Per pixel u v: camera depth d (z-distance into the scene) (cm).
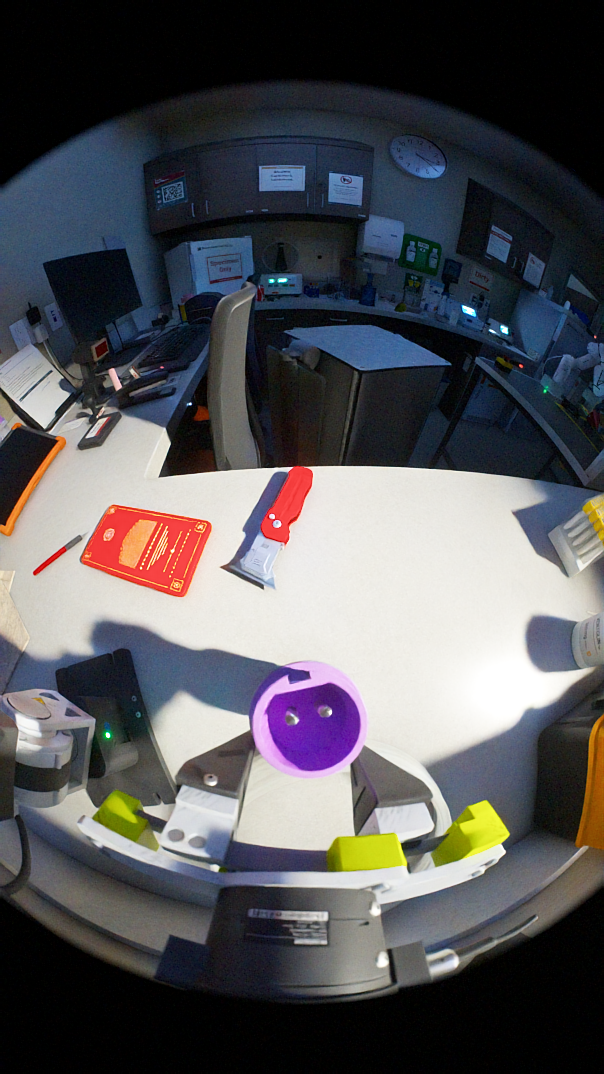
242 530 32.0
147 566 27.9
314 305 116.4
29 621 23.9
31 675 20.1
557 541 30.2
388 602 27.5
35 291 27.4
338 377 65.3
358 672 23.7
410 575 29.1
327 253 119.4
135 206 40.4
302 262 127.0
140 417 46.6
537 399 71.8
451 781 16.6
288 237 106.5
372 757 9.9
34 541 30.7
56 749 8.2
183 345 67.5
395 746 19.6
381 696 22.4
